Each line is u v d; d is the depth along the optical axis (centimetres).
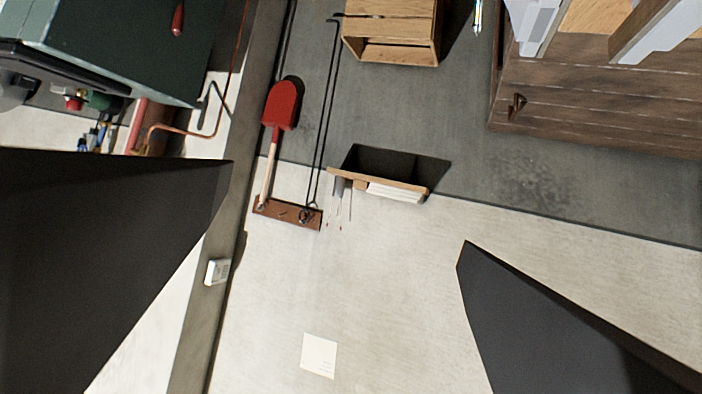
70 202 5.2
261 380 142.1
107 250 6.3
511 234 129.6
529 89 90.7
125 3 106.0
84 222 5.6
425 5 134.8
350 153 151.7
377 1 142.7
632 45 32.7
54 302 5.4
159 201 7.5
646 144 112.5
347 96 165.8
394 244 141.1
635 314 113.1
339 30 177.4
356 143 158.0
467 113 146.7
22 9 92.4
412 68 159.8
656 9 28.0
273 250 155.8
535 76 82.5
